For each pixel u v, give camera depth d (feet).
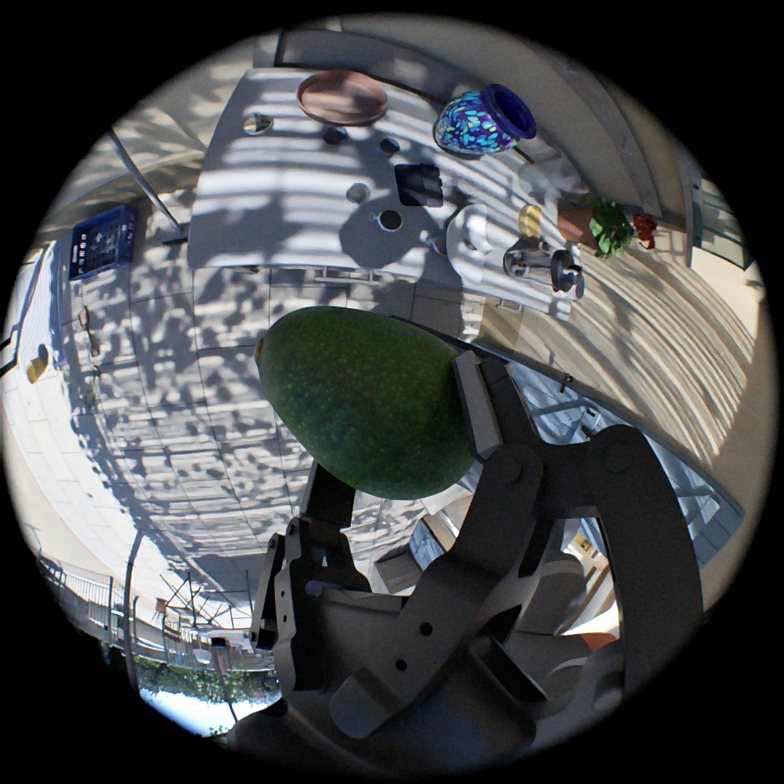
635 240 1.638
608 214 1.084
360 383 0.207
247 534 5.428
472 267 1.475
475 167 1.133
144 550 3.910
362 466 0.225
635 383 2.420
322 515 0.286
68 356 1.545
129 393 2.700
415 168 1.025
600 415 2.926
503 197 1.334
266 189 0.812
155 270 2.193
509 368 2.190
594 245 1.441
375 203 1.086
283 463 4.930
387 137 0.856
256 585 6.873
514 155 1.138
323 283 3.657
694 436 1.412
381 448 0.214
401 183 1.058
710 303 0.902
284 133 0.644
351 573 0.242
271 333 0.229
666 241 1.091
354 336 0.220
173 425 3.415
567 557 1.007
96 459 2.506
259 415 4.214
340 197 0.997
